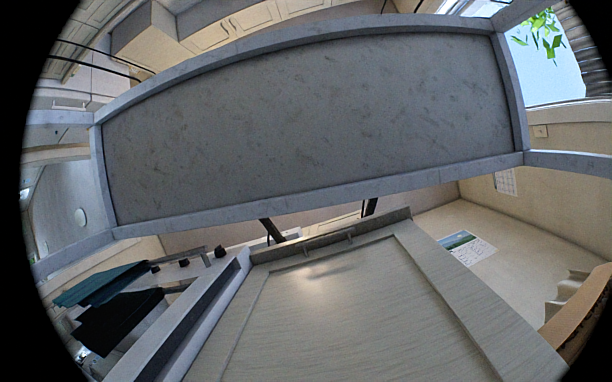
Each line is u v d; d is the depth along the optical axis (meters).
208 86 0.498
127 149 0.520
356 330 0.312
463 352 0.197
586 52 0.996
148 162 0.525
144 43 1.200
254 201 0.524
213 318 0.414
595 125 0.490
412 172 0.497
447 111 0.498
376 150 0.514
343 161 0.519
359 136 0.511
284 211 0.497
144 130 0.513
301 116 0.506
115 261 1.585
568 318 0.230
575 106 0.591
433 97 0.495
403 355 0.234
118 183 0.534
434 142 0.509
